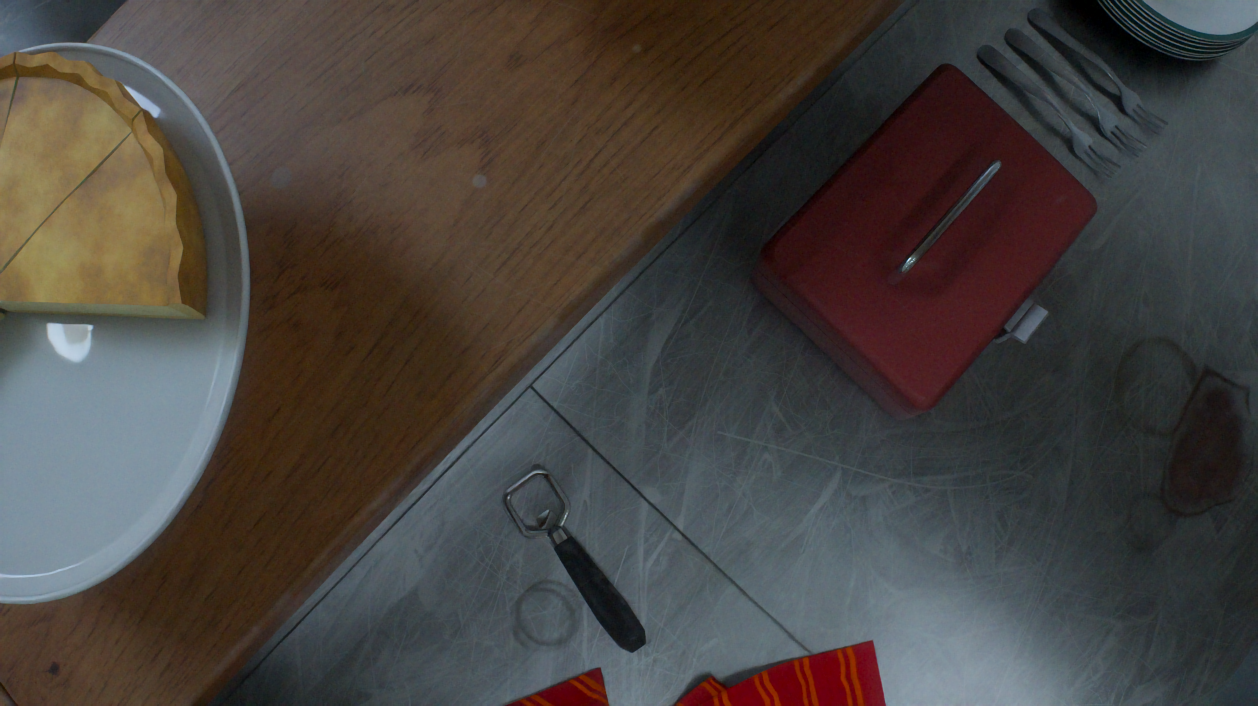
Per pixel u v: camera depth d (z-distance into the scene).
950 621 0.676
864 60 0.754
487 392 0.523
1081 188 0.659
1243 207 0.739
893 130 0.664
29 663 0.484
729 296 0.717
